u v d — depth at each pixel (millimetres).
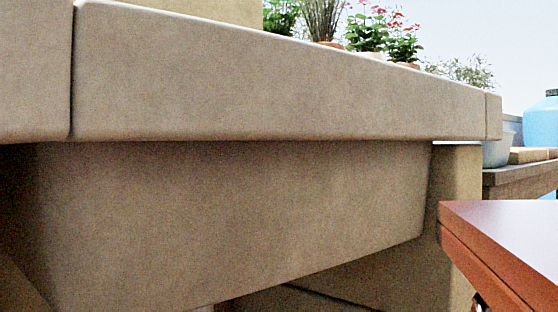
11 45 165
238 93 252
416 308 591
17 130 169
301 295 762
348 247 443
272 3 1116
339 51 319
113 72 199
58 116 181
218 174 320
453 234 298
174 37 222
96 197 262
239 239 339
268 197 357
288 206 374
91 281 268
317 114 301
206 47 236
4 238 444
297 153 376
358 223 451
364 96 340
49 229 270
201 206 312
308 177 389
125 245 273
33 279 335
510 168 729
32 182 286
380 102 357
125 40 203
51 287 284
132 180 272
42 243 285
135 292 280
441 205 333
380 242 486
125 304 276
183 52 226
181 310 307
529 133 2375
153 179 283
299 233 388
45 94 177
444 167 560
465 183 569
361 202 451
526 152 884
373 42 1434
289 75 281
